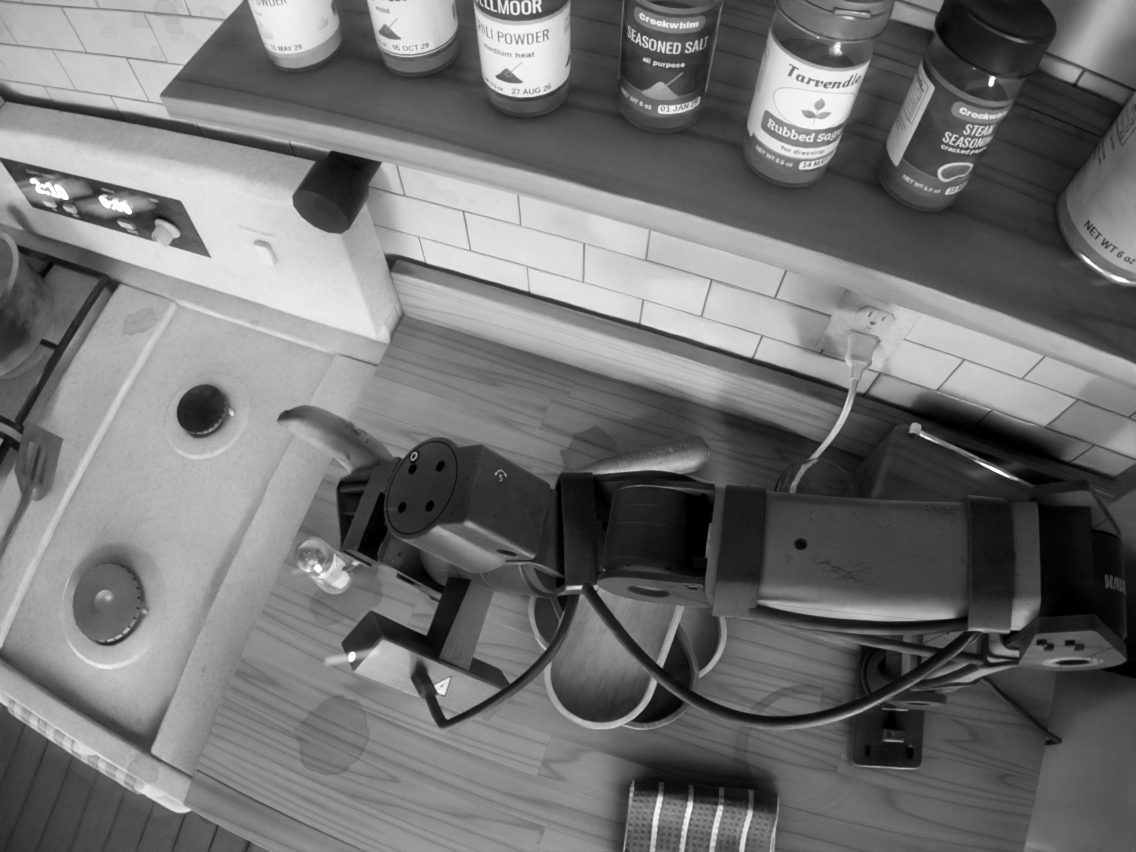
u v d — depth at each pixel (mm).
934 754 702
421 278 829
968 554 353
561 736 713
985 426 752
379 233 818
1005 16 248
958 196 345
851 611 370
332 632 751
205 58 385
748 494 395
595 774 697
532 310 813
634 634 714
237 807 669
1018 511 352
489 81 346
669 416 861
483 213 726
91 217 843
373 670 423
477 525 377
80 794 1433
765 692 732
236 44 389
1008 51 248
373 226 771
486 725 716
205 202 734
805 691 732
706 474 832
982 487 673
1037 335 318
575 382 878
